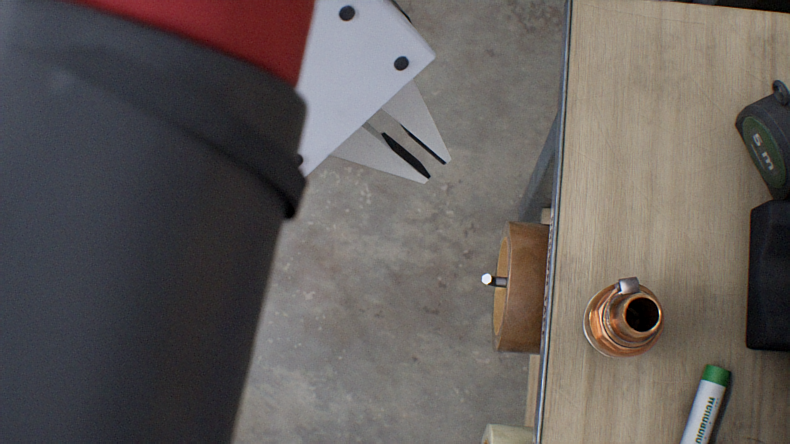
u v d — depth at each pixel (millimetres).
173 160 162
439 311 1598
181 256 165
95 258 155
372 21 389
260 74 176
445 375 1578
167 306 163
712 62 746
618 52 752
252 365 1603
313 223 1639
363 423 1573
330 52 390
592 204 732
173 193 163
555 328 718
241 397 191
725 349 706
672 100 743
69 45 154
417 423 1567
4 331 149
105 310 156
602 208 731
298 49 193
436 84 1667
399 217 1631
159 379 163
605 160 738
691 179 731
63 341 153
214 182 169
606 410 704
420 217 1628
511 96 1655
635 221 728
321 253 1629
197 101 163
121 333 158
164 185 162
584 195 734
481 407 1565
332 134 417
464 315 1594
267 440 1579
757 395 698
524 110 1649
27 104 152
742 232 720
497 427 794
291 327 1610
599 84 749
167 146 161
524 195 1492
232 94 170
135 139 158
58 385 153
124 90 156
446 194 1632
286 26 186
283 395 1590
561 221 732
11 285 150
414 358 1587
